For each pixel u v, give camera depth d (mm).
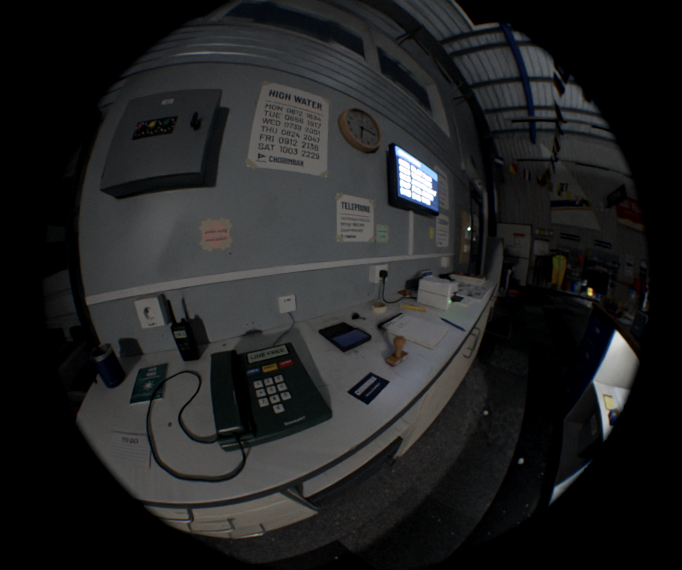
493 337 1786
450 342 467
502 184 4399
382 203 803
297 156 509
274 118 416
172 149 210
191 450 116
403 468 571
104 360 113
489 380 1113
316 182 578
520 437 454
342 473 341
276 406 231
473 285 1085
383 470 578
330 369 387
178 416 166
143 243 273
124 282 240
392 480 503
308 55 369
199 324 416
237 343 465
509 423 614
